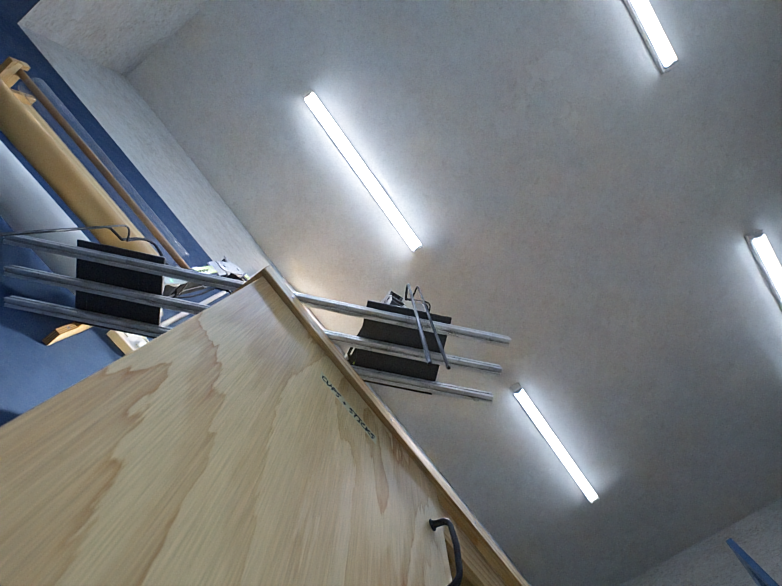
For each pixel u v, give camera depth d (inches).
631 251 100.32
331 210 97.89
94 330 40.48
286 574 13.20
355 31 88.69
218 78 90.86
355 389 29.98
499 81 91.14
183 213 74.19
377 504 21.71
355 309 30.18
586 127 93.46
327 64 90.26
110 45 80.09
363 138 94.02
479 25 88.44
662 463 114.71
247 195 96.99
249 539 12.77
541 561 122.77
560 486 116.43
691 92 91.70
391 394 109.34
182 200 77.20
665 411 110.81
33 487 8.60
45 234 34.65
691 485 116.46
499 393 109.35
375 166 95.50
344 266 101.11
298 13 87.82
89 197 42.40
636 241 99.73
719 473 115.52
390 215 95.41
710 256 100.64
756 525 115.74
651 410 110.72
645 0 84.82
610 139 94.08
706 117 92.96
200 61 90.02
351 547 17.24
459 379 108.34
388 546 19.96
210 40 89.02
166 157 83.02
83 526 8.97
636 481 116.10
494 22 88.30
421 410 110.49
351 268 101.23
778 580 102.55
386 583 17.82
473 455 113.88
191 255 67.28
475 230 99.07
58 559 8.21
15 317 34.15
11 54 57.26
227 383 16.84
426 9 87.69
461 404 110.09
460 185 96.55
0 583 7.20
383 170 95.72
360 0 87.25
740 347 106.40
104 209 43.07
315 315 104.08
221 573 11.19
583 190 96.83
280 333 24.53
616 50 89.64
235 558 11.88
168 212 69.36
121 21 76.81
